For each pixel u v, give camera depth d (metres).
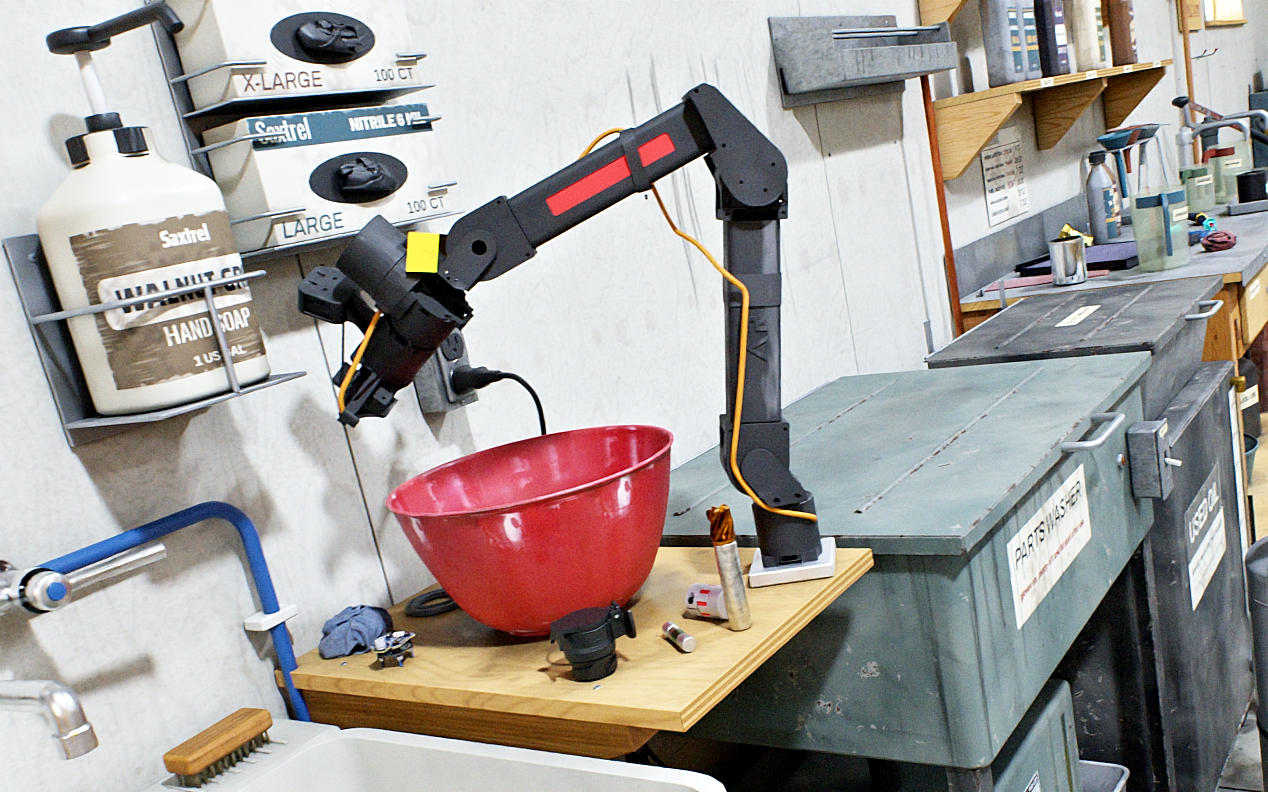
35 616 1.021
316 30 1.163
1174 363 2.099
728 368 1.125
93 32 0.960
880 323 2.400
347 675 1.153
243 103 1.121
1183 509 1.973
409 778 1.081
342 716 1.181
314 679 1.177
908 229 2.521
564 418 1.596
